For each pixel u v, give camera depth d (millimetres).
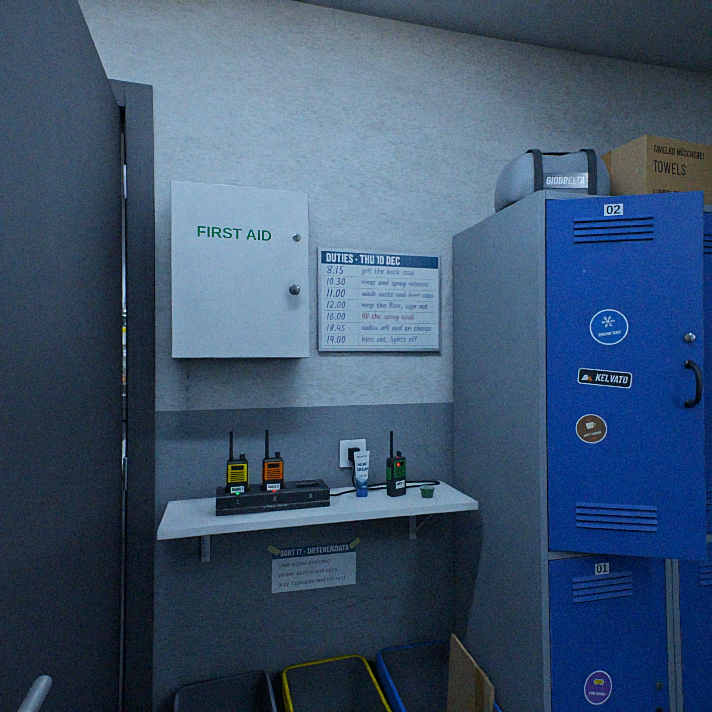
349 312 1516
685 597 1272
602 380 1153
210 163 1425
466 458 1515
